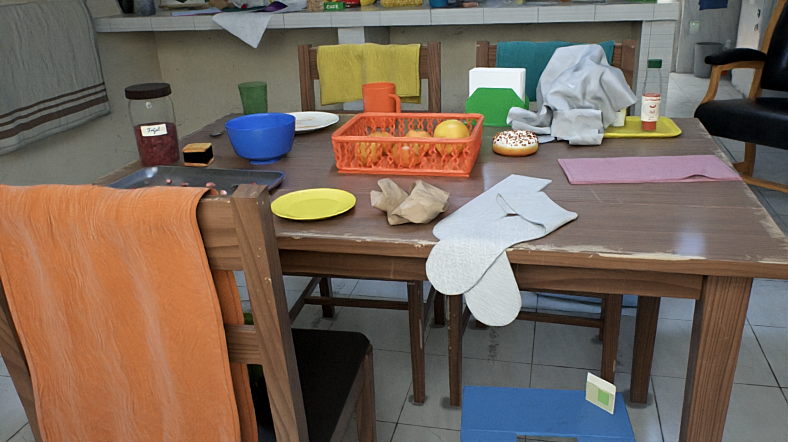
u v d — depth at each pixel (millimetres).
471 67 3239
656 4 2517
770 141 2613
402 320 2232
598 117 1367
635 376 1752
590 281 996
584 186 1159
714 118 2781
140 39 3444
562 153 1347
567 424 1038
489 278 952
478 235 962
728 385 988
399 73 1902
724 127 2750
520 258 938
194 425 860
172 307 800
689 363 1033
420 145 1341
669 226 982
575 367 1941
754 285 2346
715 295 939
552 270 1004
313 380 1153
